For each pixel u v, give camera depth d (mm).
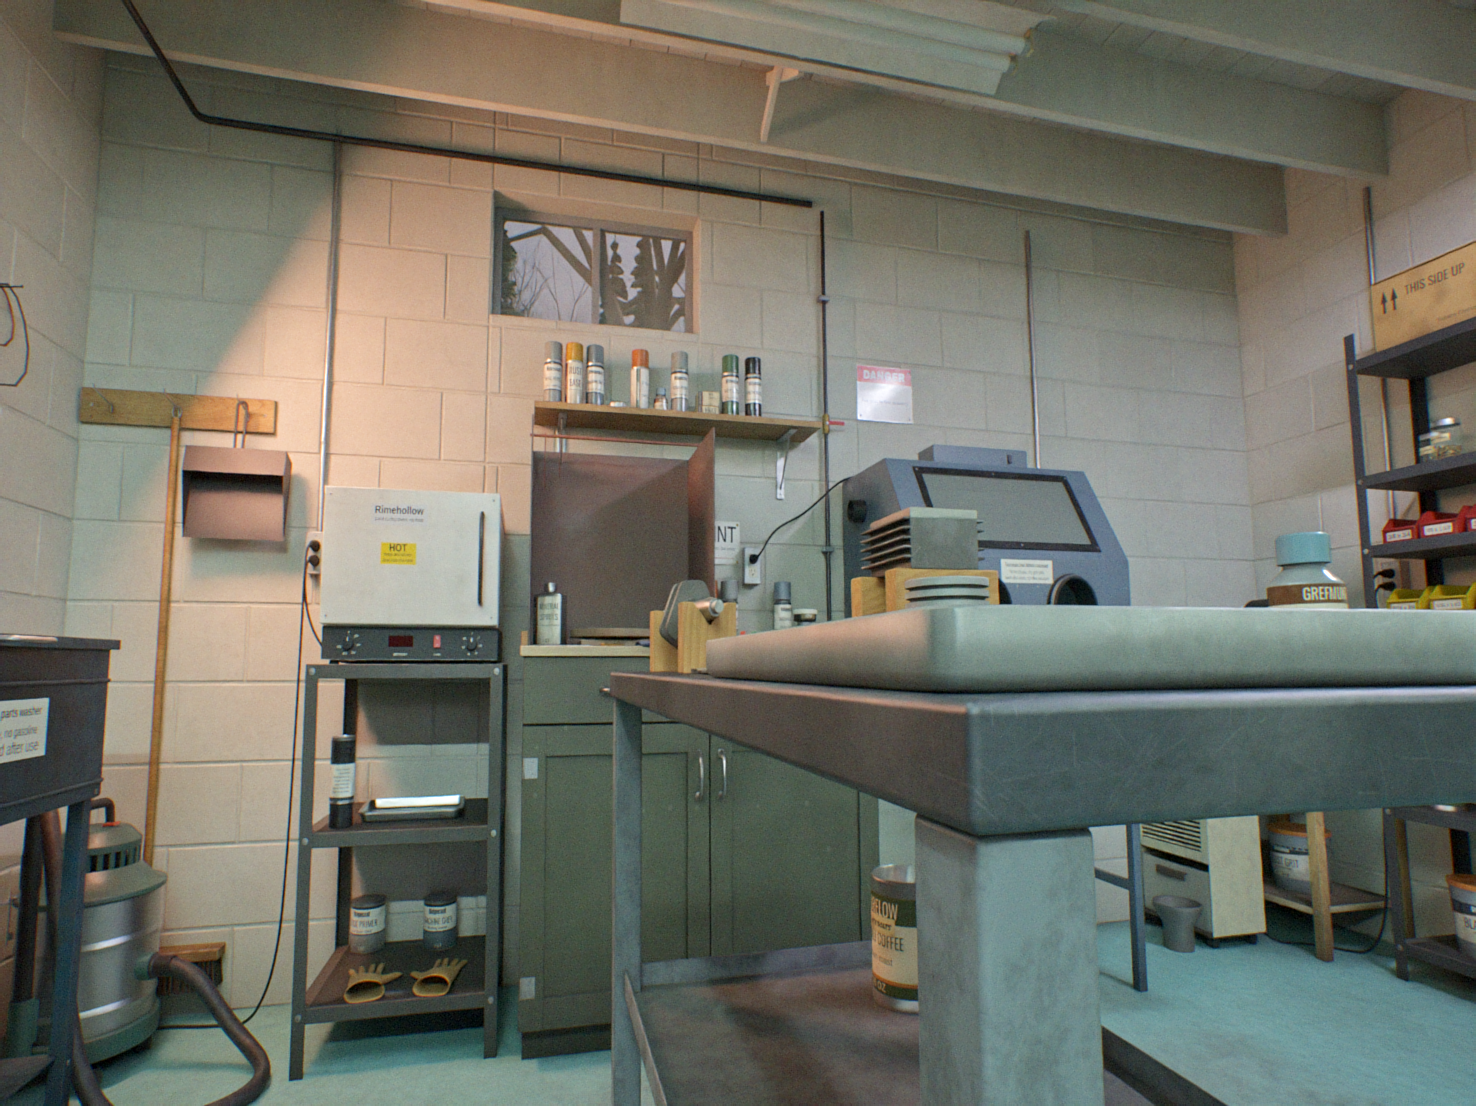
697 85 2753
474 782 2612
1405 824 2881
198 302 2538
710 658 557
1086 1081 213
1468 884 2463
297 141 2661
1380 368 2747
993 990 208
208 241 2563
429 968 2274
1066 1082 211
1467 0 2539
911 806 241
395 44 2506
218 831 2413
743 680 473
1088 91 2667
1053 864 216
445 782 2589
